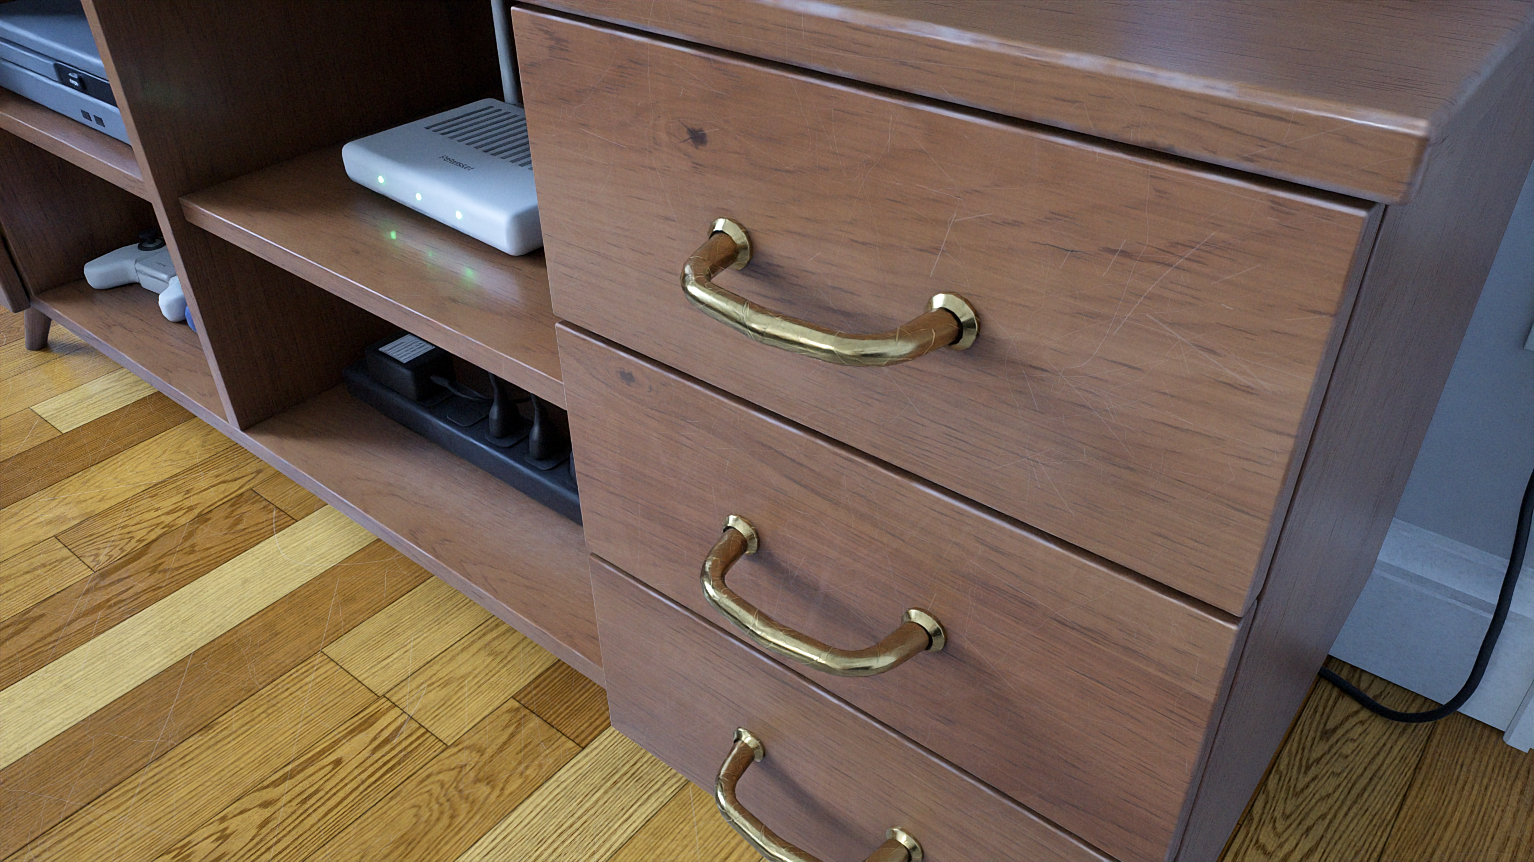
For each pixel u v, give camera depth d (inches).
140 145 30.80
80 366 52.34
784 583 19.84
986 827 19.39
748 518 19.63
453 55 37.49
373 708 35.37
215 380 35.53
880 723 20.10
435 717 35.03
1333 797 32.16
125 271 44.19
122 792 32.93
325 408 37.28
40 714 35.37
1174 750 15.79
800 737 21.85
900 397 16.00
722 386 18.41
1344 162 10.78
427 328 26.35
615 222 18.22
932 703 18.75
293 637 37.93
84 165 35.46
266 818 32.13
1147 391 13.40
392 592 39.65
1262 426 12.67
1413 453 27.25
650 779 33.02
